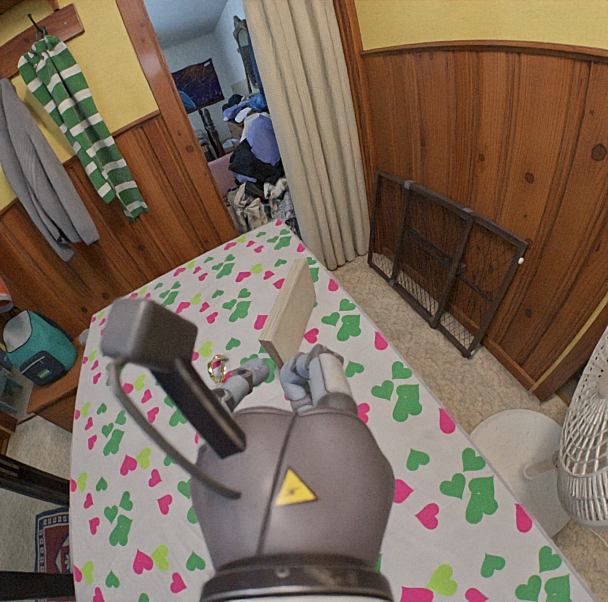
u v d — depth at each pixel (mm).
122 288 1132
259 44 813
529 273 747
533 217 648
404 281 1519
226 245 791
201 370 489
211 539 65
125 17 531
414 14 607
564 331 676
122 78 670
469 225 875
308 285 498
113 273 1072
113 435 415
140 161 868
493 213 792
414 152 1010
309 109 1044
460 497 258
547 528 535
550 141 487
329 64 952
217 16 2248
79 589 205
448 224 1044
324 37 866
